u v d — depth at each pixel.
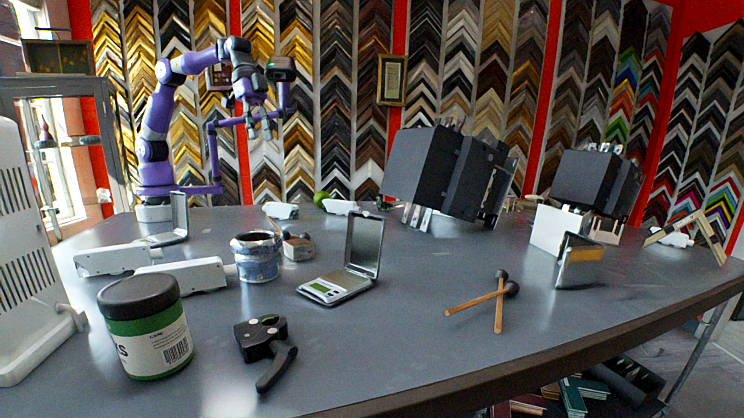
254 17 1.696
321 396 0.246
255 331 0.296
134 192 2.128
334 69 1.872
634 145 2.103
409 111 1.985
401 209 1.090
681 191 1.909
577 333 0.347
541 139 2.109
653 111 1.986
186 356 0.266
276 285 0.446
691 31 1.647
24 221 0.244
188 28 1.691
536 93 1.945
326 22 1.735
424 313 0.384
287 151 2.056
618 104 1.969
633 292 0.469
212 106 1.924
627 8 1.687
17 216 0.235
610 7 1.687
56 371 0.243
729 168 1.522
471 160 0.690
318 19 1.741
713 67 1.522
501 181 0.783
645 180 2.251
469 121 2.038
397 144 0.785
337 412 0.231
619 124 2.030
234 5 1.682
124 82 1.792
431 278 0.494
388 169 0.813
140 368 0.237
